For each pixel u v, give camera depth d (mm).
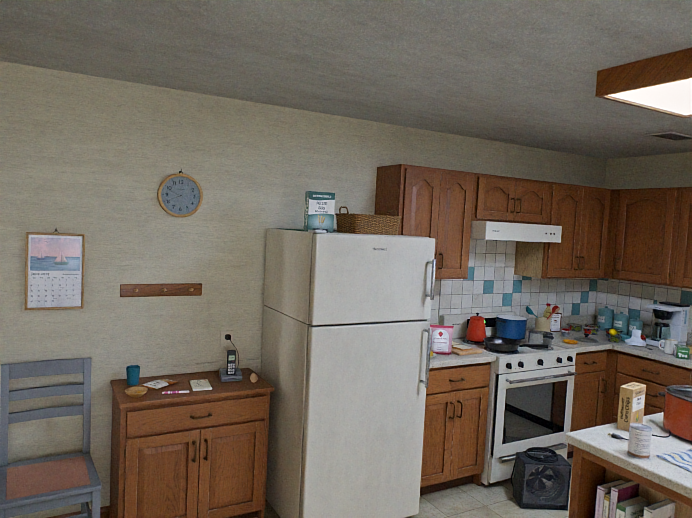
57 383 2877
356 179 3667
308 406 2783
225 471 2935
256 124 3296
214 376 3164
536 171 4496
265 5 1786
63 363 2818
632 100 2382
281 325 3112
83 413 2851
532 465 3379
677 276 4038
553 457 3480
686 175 4308
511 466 3688
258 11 1841
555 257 4222
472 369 3505
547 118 3311
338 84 2757
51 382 2863
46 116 2756
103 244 2933
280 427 3101
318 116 3493
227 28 2022
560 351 3831
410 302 3042
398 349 3027
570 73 2364
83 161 2854
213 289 3247
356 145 3646
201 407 2840
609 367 4233
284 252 3089
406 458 3115
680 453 2075
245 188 3294
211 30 2053
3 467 2646
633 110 2988
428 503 3404
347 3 1735
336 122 3560
